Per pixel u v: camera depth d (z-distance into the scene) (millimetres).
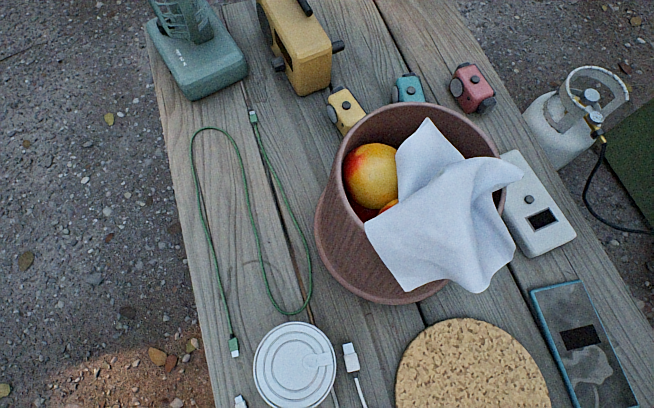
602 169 1419
